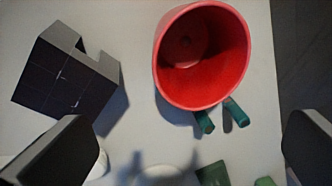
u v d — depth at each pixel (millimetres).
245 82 337
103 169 336
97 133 327
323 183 60
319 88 1440
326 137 58
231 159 474
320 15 1073
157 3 231
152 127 349
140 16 235
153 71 187
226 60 237
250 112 387
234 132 413
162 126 353
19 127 286
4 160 314
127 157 381
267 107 390
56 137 63
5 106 262
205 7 175
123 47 252
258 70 328
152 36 253
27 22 212
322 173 60
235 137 425
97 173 338
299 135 73
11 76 241
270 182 552
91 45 241
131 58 263
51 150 59
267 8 267
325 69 1335
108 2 219
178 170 438
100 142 341
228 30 211
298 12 1030
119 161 382
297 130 74
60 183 63
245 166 510
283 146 86
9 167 51
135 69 274
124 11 228
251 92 355
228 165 487
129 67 270
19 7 203
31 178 52
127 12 229
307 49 1194
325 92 1485
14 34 216
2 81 242
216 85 244
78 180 73
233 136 421
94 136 85
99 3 217
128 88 290
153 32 250
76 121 72
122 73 273
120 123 326
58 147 62
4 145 298
